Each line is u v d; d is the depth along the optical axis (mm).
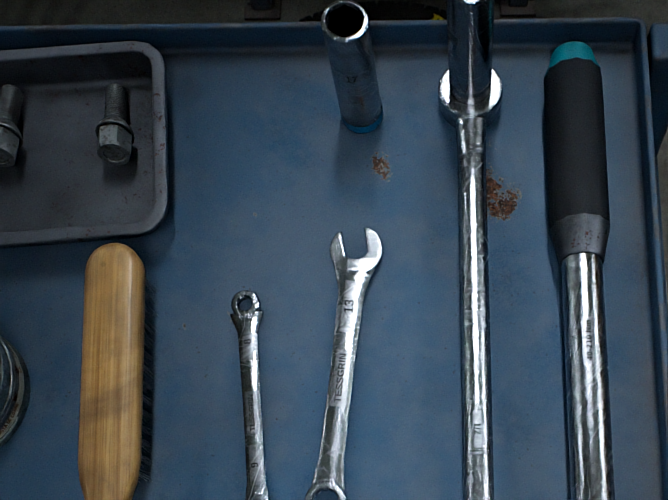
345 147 498
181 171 495
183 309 478
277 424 466
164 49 509
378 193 493
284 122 501
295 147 498
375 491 459
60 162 495
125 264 445
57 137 498
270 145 498
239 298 474
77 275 482
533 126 501
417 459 462
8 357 452
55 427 465
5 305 479
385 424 466
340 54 436
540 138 500
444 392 470
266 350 474
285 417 466
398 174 495
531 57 510
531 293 481
